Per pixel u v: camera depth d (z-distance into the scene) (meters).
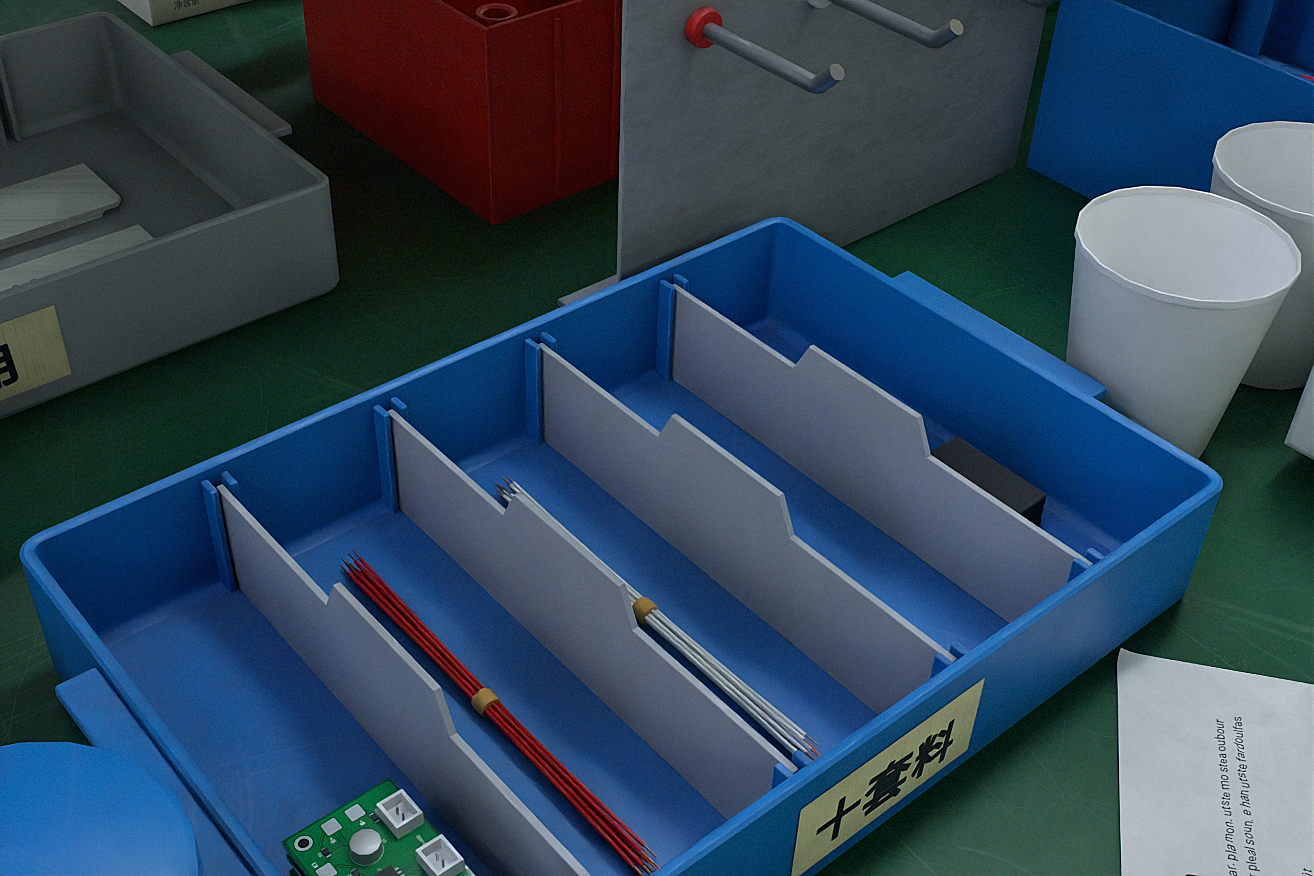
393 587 0.487
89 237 0.641
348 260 0.642
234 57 0.786
